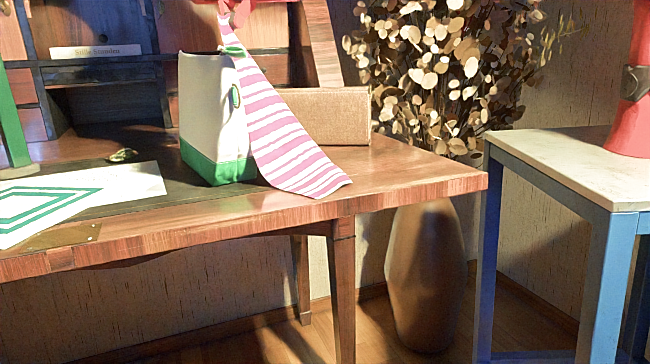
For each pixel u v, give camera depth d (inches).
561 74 54.59
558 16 53.82
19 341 52.90
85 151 34.14
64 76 38.19
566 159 28.24
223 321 61.60
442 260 51.16
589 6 49.97
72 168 29.08
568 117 54.56
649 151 27.27
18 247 17.47
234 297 61.22
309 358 56.65
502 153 34.29
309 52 40.82
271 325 63.72
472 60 40.41
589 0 49.87
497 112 45.91
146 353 58.23
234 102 21.32
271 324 63.78
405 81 41.98
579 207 24.14
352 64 58.26
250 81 24.46
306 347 58.72
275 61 44.30
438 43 42.04
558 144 32.04
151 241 18.26
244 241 59.53
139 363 57.60
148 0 39.00
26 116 38.20
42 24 41.26
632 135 27.97
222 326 61.08
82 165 29.74
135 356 57.81
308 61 41.47
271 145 24.12
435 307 52.62
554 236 59.37
